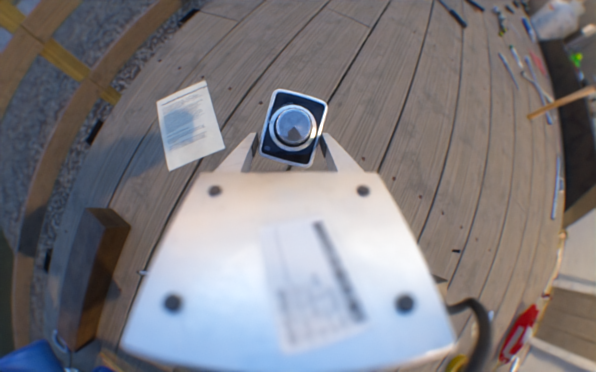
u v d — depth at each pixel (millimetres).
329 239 63
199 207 76
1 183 827
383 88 454
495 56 537
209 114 421
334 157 151
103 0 1128
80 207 377
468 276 406
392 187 423
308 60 453
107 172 394
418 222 417
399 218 70
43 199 580
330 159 158
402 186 425
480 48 530
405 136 441
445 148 445
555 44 524
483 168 448
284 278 53
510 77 529
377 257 57
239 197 81
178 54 441
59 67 425
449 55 498
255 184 88
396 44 481
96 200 383
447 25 528
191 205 77
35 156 898
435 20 524
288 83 441
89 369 307
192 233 65
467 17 563
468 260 412
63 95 972
